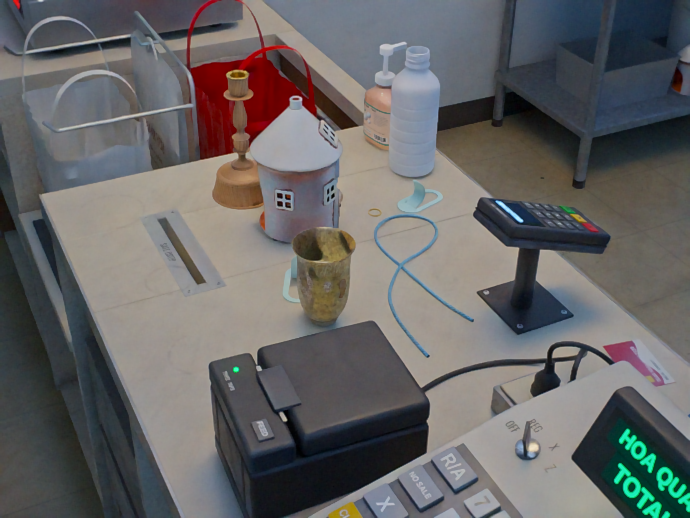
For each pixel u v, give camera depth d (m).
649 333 1.257
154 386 1.160
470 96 3.642
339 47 3.273
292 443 0.910
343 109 1.845
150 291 1.315
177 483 1.036
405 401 0.950
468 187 1.555
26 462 2.257
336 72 1.913
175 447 1.079
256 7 2.199
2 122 1.909
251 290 1.320
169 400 1.140
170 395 1.148
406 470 0.847
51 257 1.884
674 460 0.748
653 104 3.372
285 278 1.340
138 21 1.978
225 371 0.989
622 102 3.355
